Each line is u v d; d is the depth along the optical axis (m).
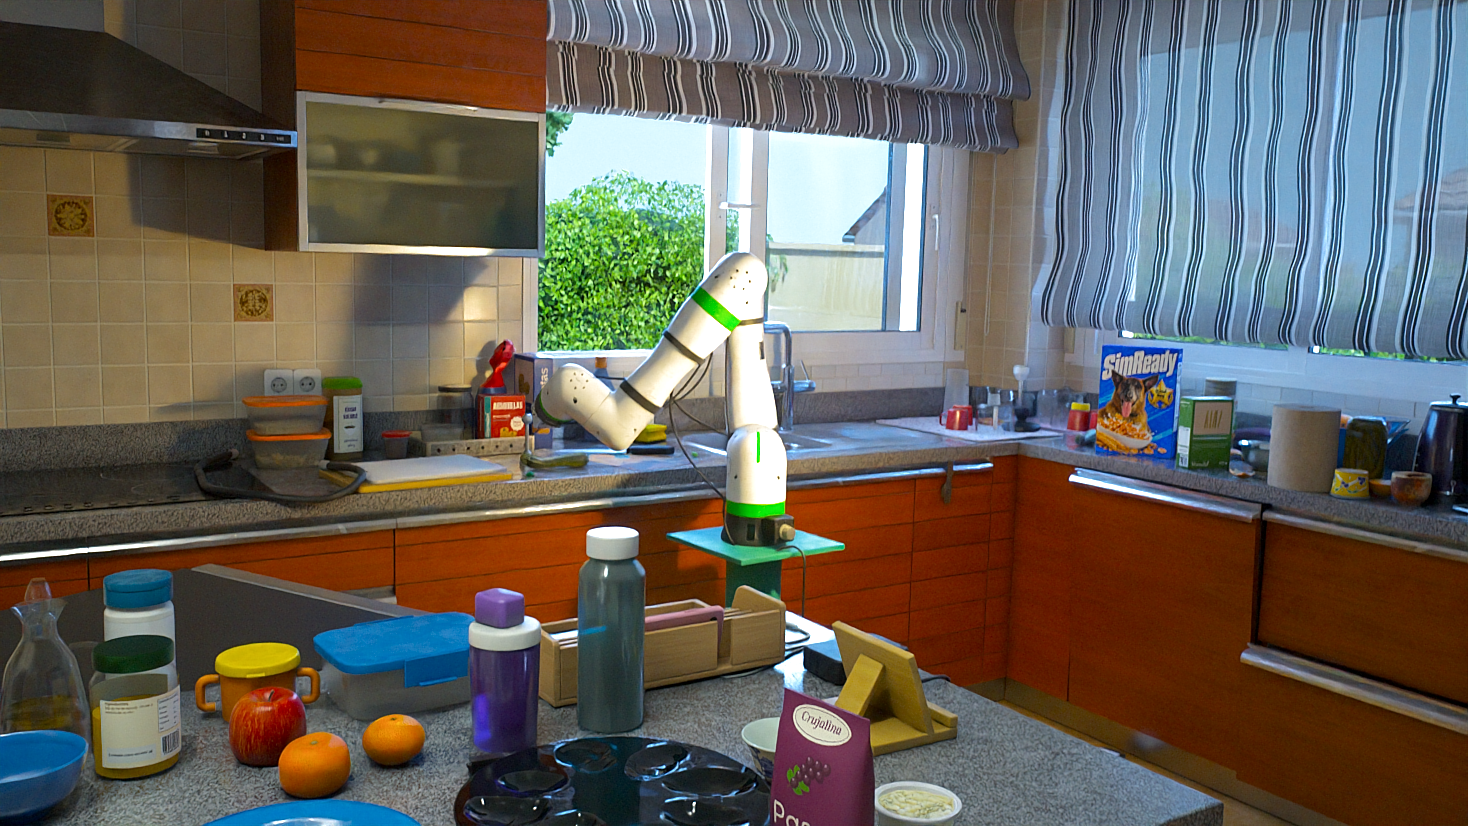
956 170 4.268
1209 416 3.271
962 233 4.317
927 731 1.234
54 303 2.835
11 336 2.796
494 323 3.422
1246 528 3.073
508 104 3.002
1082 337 4.304
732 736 1.246
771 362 3.942
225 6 2.959
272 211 2.976
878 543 3.503
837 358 4.085
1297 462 2.984
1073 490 3.588
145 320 2.944
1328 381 3.544
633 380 2.718
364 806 1.018
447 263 3.329
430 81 2.890
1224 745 3.191
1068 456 3.572
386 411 3.277
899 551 3.550
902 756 1.206
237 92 2.994
